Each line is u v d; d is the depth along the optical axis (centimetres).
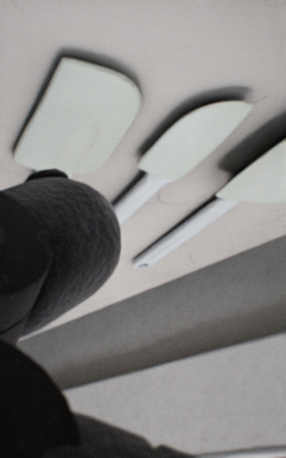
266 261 56.8
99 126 28.1
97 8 21.9
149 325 67.6
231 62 25.9
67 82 24.8
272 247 56.5
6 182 34.3
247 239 48.9
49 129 28.0
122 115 27.6
